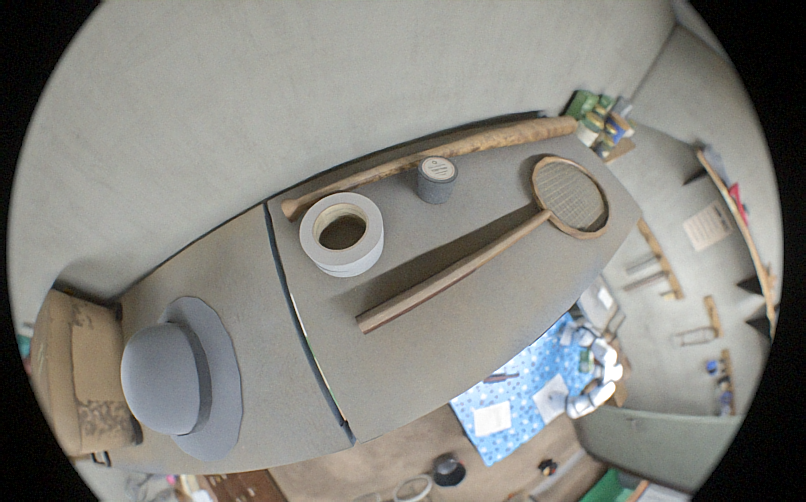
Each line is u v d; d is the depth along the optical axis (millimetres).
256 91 213
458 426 1672
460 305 294
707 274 484
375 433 222
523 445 1507
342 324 284
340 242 336
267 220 370
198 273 311
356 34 205
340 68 245
